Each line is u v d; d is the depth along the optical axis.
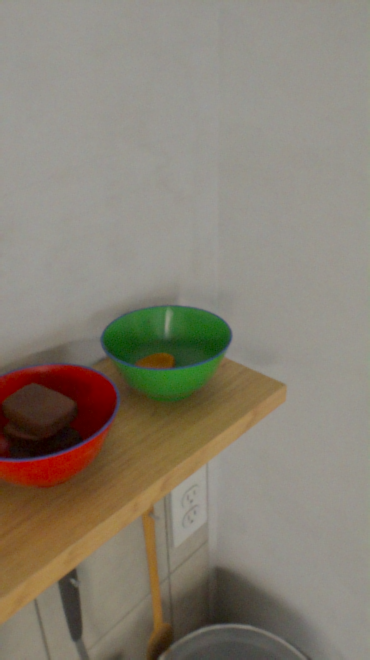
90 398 0.455
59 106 0.449
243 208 0.612
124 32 0.472
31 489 0.412
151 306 0.606
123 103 0.494
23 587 0.343
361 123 0.486
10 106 0.419
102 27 0.455
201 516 0.806
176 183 0.575
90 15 0.444
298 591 0.798
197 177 0.596
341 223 0.535
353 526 0.674
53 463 0.369
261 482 0.766
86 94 0.464
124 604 0.737
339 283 0.562
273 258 0.608
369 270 0.533
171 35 0.510
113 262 0.545
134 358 0.541
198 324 0.547
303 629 0.824
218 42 0.556
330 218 0.542
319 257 0.567
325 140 0.515
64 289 0.511
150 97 0.515
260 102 0.548
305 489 0.709
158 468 0.428
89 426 0.452
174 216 0.589
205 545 0.855
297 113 0.525
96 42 0.456
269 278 0.623
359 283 0.546
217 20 0.546
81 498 0.403
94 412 0.452
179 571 0.820
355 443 0.624
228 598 0.942
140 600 0.764
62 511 0.392
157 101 0.522
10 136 0.426
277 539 0.788
